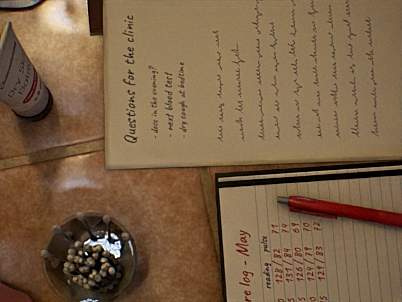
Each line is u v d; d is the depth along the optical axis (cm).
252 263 67.6
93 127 71.9
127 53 72.7
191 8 73.3
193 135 71.7
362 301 66.9
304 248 67.8
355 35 73.1
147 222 70.2
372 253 67.7
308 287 67.1
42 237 69.9
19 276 69.2
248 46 72.9
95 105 72.3
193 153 71.4
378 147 71.5
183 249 69.8
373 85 72.5
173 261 69.5
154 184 70.9
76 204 70.5
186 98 72.3
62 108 72.3
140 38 72.9
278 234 68.0
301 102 72.2
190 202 70.6
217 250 69.9
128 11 73.2
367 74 72.6
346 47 72.9
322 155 71.4
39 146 71.6
